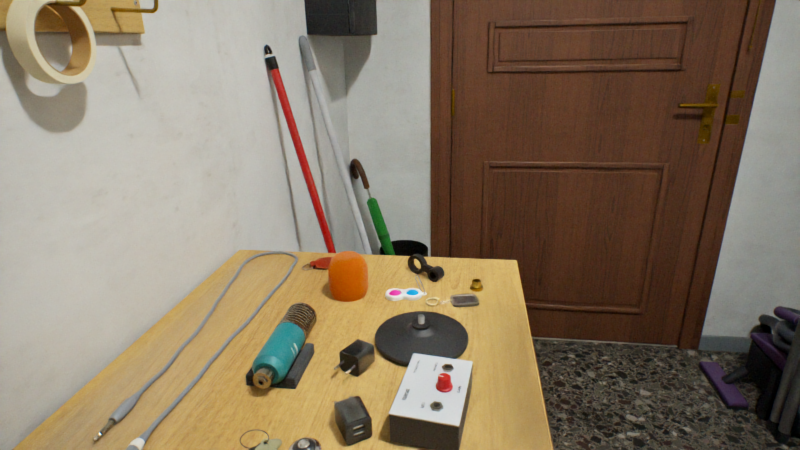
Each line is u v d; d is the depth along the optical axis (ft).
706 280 6.538
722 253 6.429
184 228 2.858
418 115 6.358
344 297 2.683
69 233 2.037
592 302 6.906
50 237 1.945
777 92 5.690
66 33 1.993
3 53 1.729
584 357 6.800
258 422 1.849
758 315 6.653
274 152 4.128
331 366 2.163
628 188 6.288
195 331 2.417
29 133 1.840
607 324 7.012
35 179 1.871
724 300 6.647
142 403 1.962
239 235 3.543
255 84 3.731
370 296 2.757
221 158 3.257
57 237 1.979
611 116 6.034
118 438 1.787
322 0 4.708
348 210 6.693
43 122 1.899
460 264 3.131
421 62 6.126
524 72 5.998
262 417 1.874
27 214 1.841
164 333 2.442
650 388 6.169
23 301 1.835
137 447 1.701
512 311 2.572
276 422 1.847
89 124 2.127
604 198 6.375
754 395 6.010
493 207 6.626
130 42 2.365
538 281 6.909
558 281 6.867
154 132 2.563
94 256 2.177
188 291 2.917
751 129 5.865
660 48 5.684
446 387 1.780
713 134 5.943
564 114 6.103
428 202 6.751
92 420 1.877
